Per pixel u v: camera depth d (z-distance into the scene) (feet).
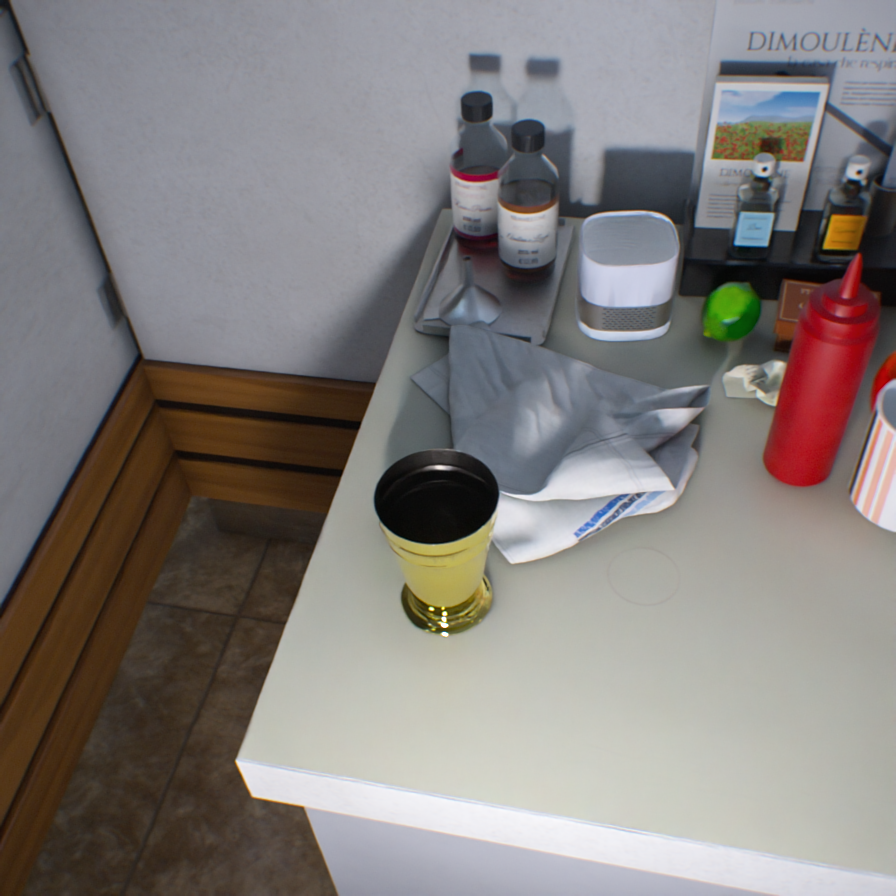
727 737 2.189
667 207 3.605
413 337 3.168
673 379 2.966
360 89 3.518
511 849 2.447
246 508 5.684
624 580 2.487
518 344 3.049
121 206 4.138
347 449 4.908
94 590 4.466
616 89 3.321
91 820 4.759
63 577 4.193
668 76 3.252
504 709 2.267
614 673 2.312
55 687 4.197
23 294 3.851
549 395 2.850
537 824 2.135
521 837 2.205
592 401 2.893
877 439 2.421
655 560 2.523
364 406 4.654
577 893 2.570
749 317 2.953
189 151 3.864
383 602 2.486
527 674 2.324
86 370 4.365
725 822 2.062
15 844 3.985
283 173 3.848
